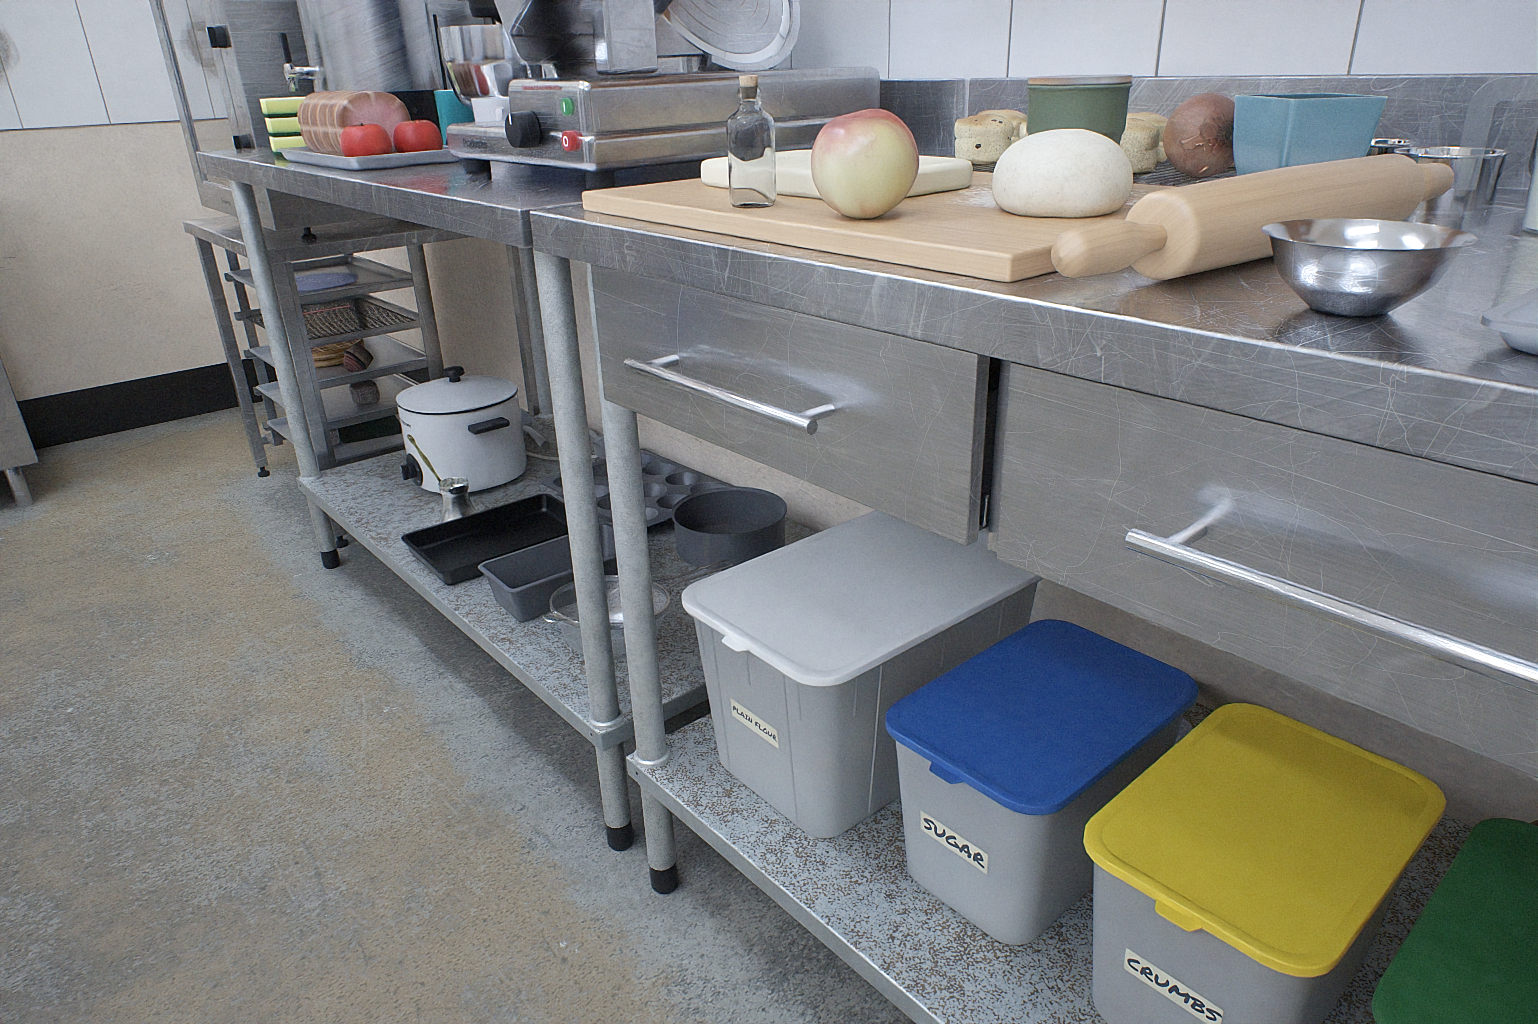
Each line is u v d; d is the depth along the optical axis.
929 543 1.273
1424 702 0.488
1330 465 0.489
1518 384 0.411
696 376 0.880
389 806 1.533
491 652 1.555
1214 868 0.810
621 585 1.160
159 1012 1.207
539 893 1.363
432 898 1.360
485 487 2.069
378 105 1.516
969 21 1.350
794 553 1.258
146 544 2.419
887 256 0.686
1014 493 0.645
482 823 1.493
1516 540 0.438
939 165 0.876
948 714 1.009
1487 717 0.468
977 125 1.106
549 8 1.150
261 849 1.456
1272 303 0.550
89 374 3.101
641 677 1.205
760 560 1.239
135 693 1.834
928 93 1.407
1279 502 0.514
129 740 1.704
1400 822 0.852
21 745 1.700
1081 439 0.594
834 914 1.035
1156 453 0.559
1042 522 0.635
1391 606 0.487
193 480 2.794
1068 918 1.021
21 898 1.381
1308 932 0.749
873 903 1.047
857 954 0.991
